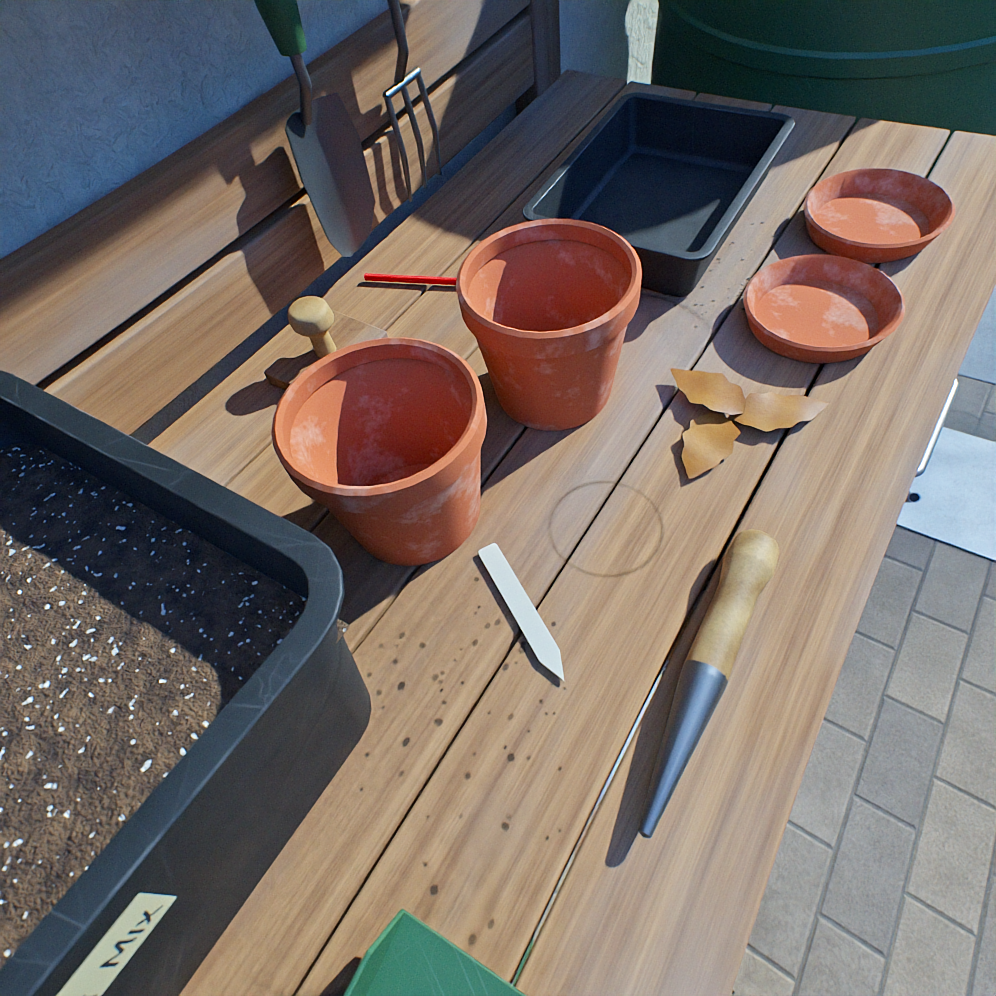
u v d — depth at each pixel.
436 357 0.476
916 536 1.486
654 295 0.672
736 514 0.517
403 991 0.350
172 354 0.602
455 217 0.780
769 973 1.084
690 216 0.733
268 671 0.296
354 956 0.380
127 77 0.535
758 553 0.462
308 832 0.416
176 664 0.355
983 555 1.444
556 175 0.705
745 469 0.540
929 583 1.422
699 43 0.925
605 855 0.395
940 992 1.060
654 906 0.379
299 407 0.468
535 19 0.851
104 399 0.567
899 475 0.525
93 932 0.277
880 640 1.362
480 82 0.813
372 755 0.438
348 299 0.711
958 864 1.146
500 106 0.863
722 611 0.443
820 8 0.812
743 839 0.394
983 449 1.595
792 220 0.718
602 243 0.538
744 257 0.691
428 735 0.441
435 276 0.722
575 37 1.030
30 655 0.366
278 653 0.301
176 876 0.313
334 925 0.393
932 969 1.075
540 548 0.514
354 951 0.381
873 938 1.100
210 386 0.703
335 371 0.483
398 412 0.524
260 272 0.646
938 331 0.607
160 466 0.371
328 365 0.476
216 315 0.624
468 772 0.426
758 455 0.547
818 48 0.838
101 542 0.405
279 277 0.667
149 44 0.539
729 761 0.417
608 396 0.587
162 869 0.300
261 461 0.591
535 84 0.910
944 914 1.111
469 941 0.378
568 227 0.545
